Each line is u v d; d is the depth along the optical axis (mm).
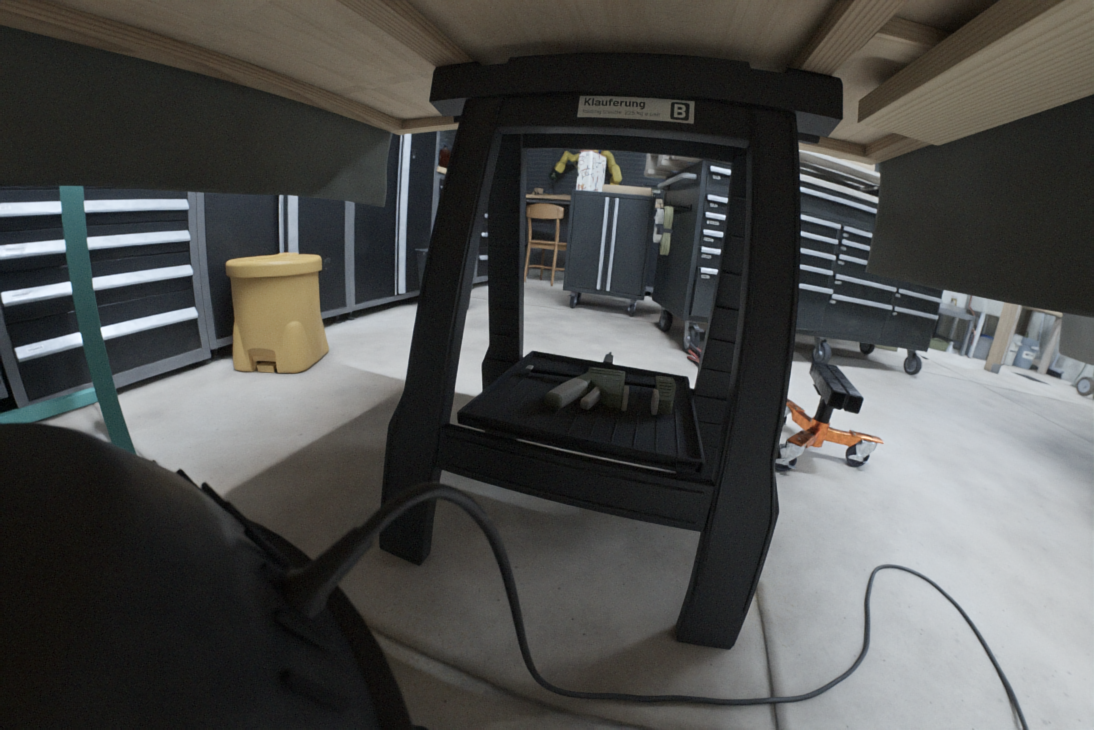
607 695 338
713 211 1591
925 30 205
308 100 577
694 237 1633
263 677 67
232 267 1011
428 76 564
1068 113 175
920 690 273
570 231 2545
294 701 70
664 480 423
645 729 303
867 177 1509
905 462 843
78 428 628
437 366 499
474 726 302
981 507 603
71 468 71
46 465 66
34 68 194
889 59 279
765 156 375
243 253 1218
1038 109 175
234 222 1149
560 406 556
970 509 604
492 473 483
